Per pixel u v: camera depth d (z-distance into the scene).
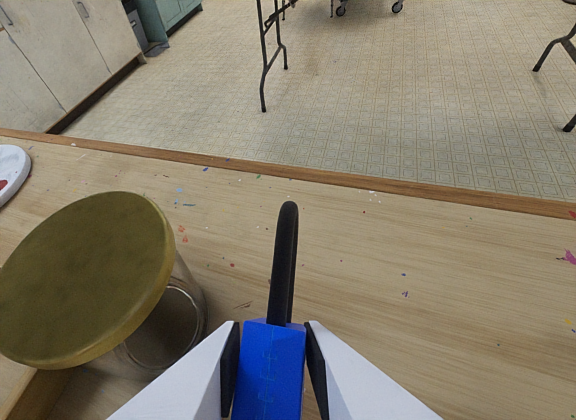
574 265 0.199
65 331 0.118
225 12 3.406
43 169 0.390
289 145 1.622
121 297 0.124
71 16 2.033
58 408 0.196
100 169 0.367
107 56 2.360
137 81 2.547
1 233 0.321
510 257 0.210
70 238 0.152
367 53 2.163
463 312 0.192
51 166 0.391
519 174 1.236
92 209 0.164
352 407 0.054
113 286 0.128
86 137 2.064
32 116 1.895
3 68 1.704
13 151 0.414
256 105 1.955
